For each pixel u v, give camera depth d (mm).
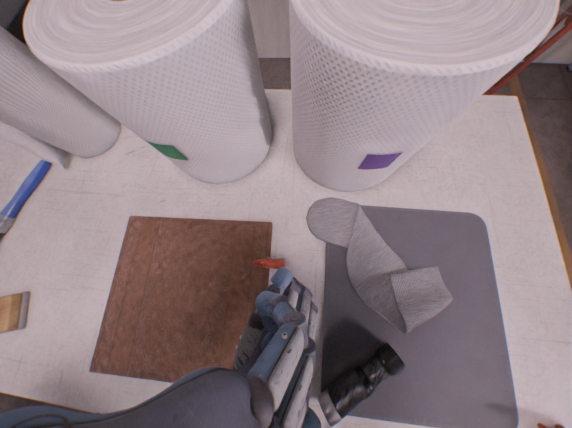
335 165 238
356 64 118
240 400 51
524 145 317
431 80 113
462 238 282
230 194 327
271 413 55
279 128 356
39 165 353
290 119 360
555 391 228
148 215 326
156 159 355
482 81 118
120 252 307
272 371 63
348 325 261
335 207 304
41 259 317
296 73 174
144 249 306
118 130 373
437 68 108
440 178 311
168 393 51
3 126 286
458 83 115
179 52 132
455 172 312
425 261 277
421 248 282
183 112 173
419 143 188
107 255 312
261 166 337
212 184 334
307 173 313
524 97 1245
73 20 142
